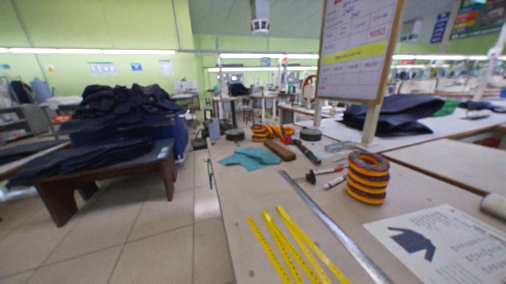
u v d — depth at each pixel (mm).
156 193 1687
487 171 587
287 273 302
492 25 7118
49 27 5390
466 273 289
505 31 1662
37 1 5139
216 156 813
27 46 5362
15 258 1084
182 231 1230
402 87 3022
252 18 7209
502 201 388
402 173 598
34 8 5163
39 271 998
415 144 870
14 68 5419
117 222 1341
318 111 1189
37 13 5215
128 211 1456
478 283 275
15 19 5108
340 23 903
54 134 1442
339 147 801
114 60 6181
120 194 1698
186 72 7079
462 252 323
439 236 358
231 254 341
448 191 495
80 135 1703
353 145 833
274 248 349
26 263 1049
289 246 351
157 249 1101
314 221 411
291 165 692
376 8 724
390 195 490
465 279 281
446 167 624
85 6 5507
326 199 485
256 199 499
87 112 1772
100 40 5885
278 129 960
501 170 589
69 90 6030
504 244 335
